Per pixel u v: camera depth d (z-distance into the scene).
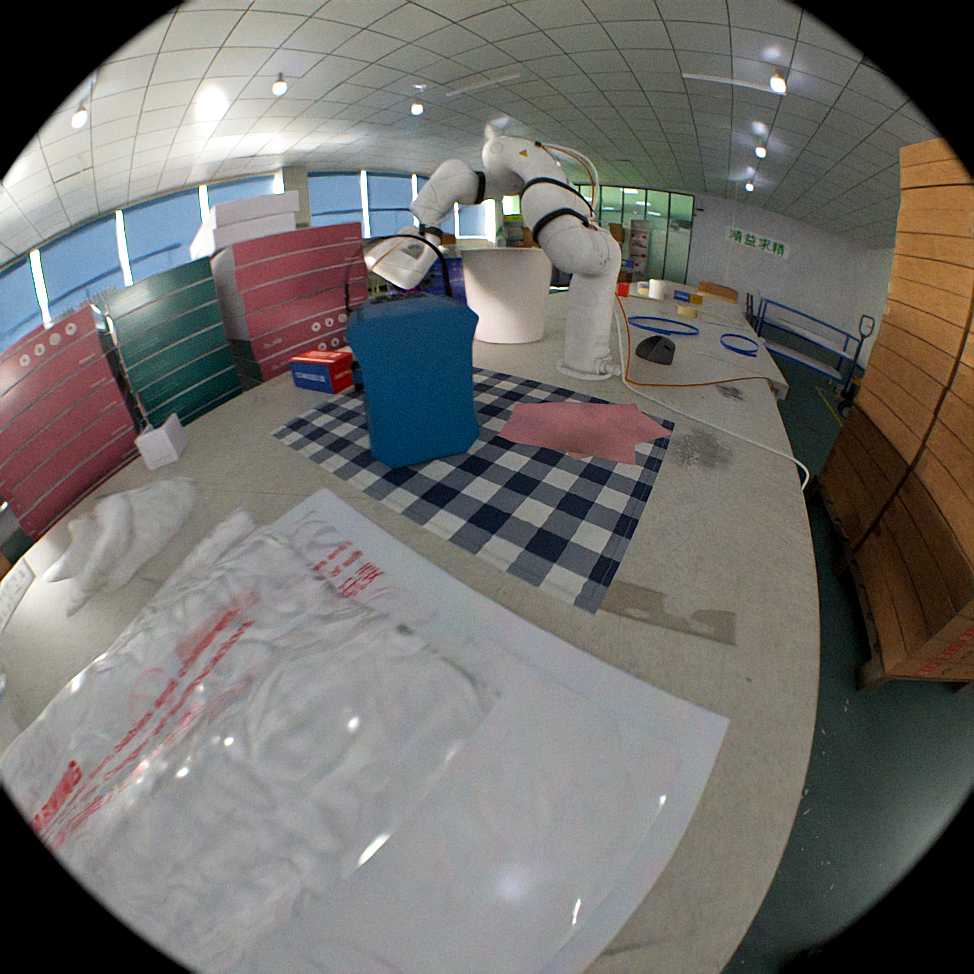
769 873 0.067
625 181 7.200
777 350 3.326
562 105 2.906
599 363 0.657
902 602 0.524
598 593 0.291
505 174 0.517
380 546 0.332
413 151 5.155
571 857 0.120
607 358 0.671
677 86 1.658
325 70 1.455
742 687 0.201
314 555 0.320
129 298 0.520
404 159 5.677
